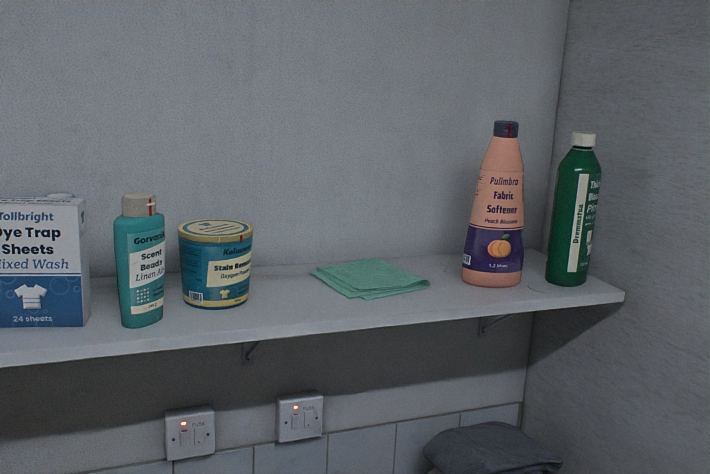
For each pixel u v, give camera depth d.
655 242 1.192
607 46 1.275
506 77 1.359
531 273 1.306
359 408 1.427
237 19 1.150
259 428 1.354
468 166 1.378
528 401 1.559
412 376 1.455
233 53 1.161
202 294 1.043
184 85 1.145
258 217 1.247
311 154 1.254
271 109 1.208
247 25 1.158
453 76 1.318
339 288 1.163
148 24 1.103
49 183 1.108
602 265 1.316
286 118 1.221
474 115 1.355
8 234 0.921
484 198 1.185
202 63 1.147
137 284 0.952
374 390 1.429
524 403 1.574
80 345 0.910
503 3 1.318
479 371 1.516
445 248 1.406
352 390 1.410
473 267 1.210
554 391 1.471
